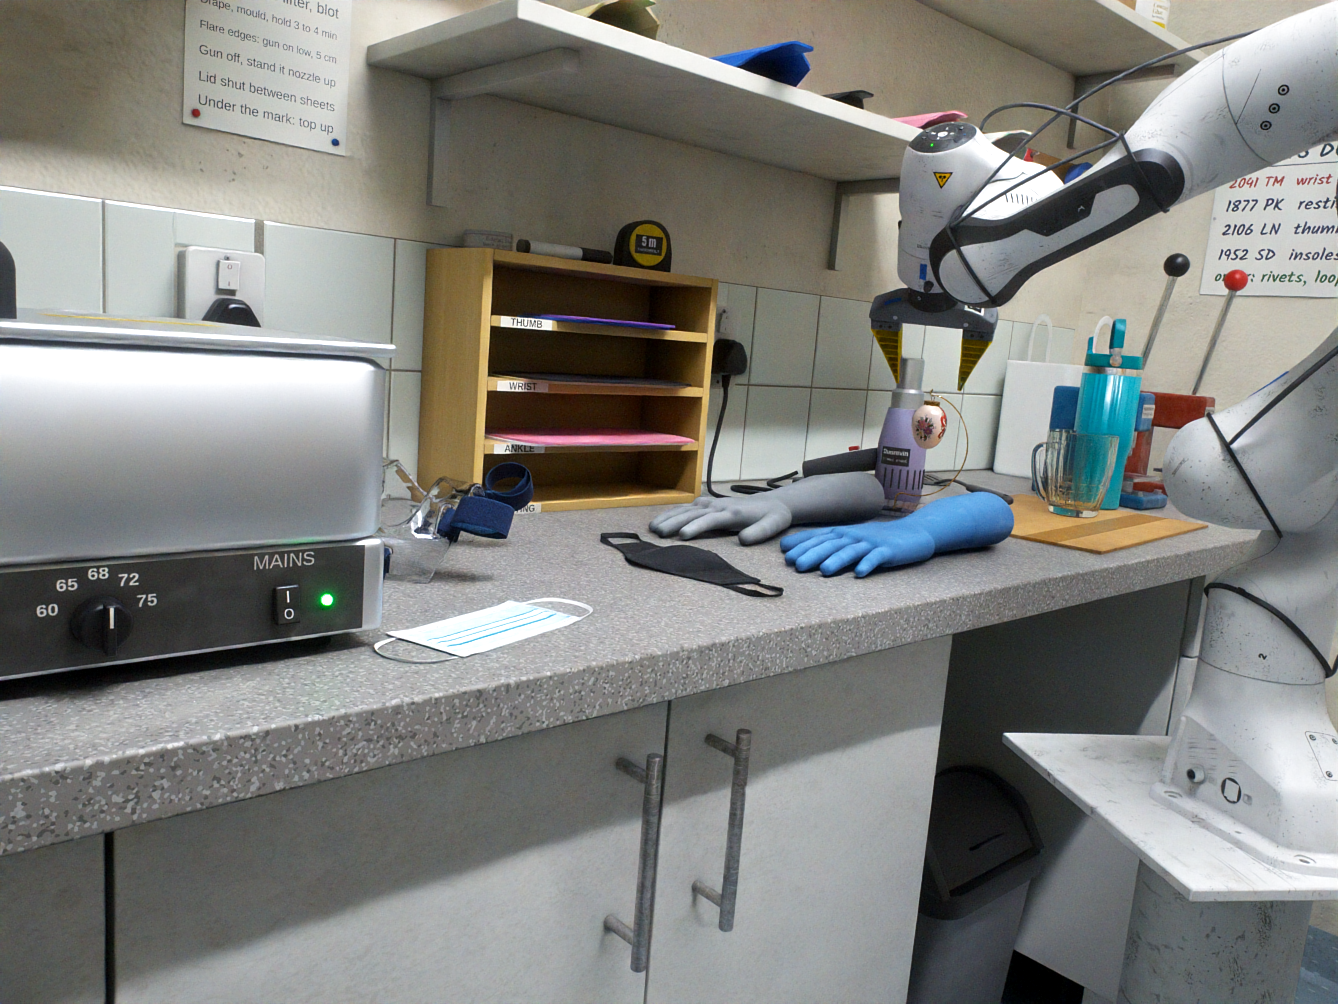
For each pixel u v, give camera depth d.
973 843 1.582
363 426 0.652
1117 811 0.998
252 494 0.612
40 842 0.483
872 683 0.986
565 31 0.965
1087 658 1.643
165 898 0.568
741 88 1.123
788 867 0.946
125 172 1.009
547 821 0.743
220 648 0.620
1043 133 2.082
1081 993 1.909
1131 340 2.224
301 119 1.110
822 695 0.936
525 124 1.294
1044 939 1.721
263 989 0.616
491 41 1.014
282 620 0.632
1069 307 2.268
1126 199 0.932
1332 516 0.962
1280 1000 1.007
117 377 0.554
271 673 0.627
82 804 0.493
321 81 1.117
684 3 1.428
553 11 0.953
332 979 0.646
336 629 0.667
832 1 1.619
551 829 0.746
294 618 0.637
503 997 0.743
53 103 0.961
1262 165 0.901
